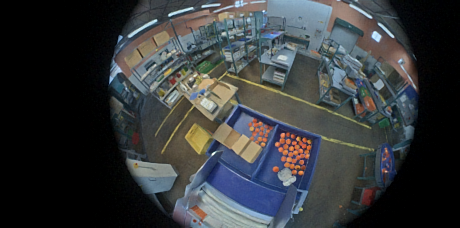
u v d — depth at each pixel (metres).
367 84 1.542
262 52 3.900
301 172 0.631
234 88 1.183
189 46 2.723
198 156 1.114
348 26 2.996
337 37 4.290
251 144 0.858
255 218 0.216
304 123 1.684
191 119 1.619
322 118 1.737
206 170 0.441
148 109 1.501
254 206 0.313
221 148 0.835
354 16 2.301
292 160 0.743
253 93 2.209
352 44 3.847
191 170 0.879
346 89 1.242
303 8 2.420
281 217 0.195
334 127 1.555
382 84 0.902
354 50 4.076
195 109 1.812
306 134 0.849
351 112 1.777
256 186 0.462
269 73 2.373
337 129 1.511
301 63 3.344
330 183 0.756
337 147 1.234
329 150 1.231
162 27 1.623
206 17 3.856
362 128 1.379
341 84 1.352
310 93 2.248
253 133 0.951
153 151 0.743
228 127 0.889
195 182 0.303
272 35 1.462
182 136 1.301
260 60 1.788
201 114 1.740
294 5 2.472
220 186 0.412
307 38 3.235
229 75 2.695
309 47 3.811
